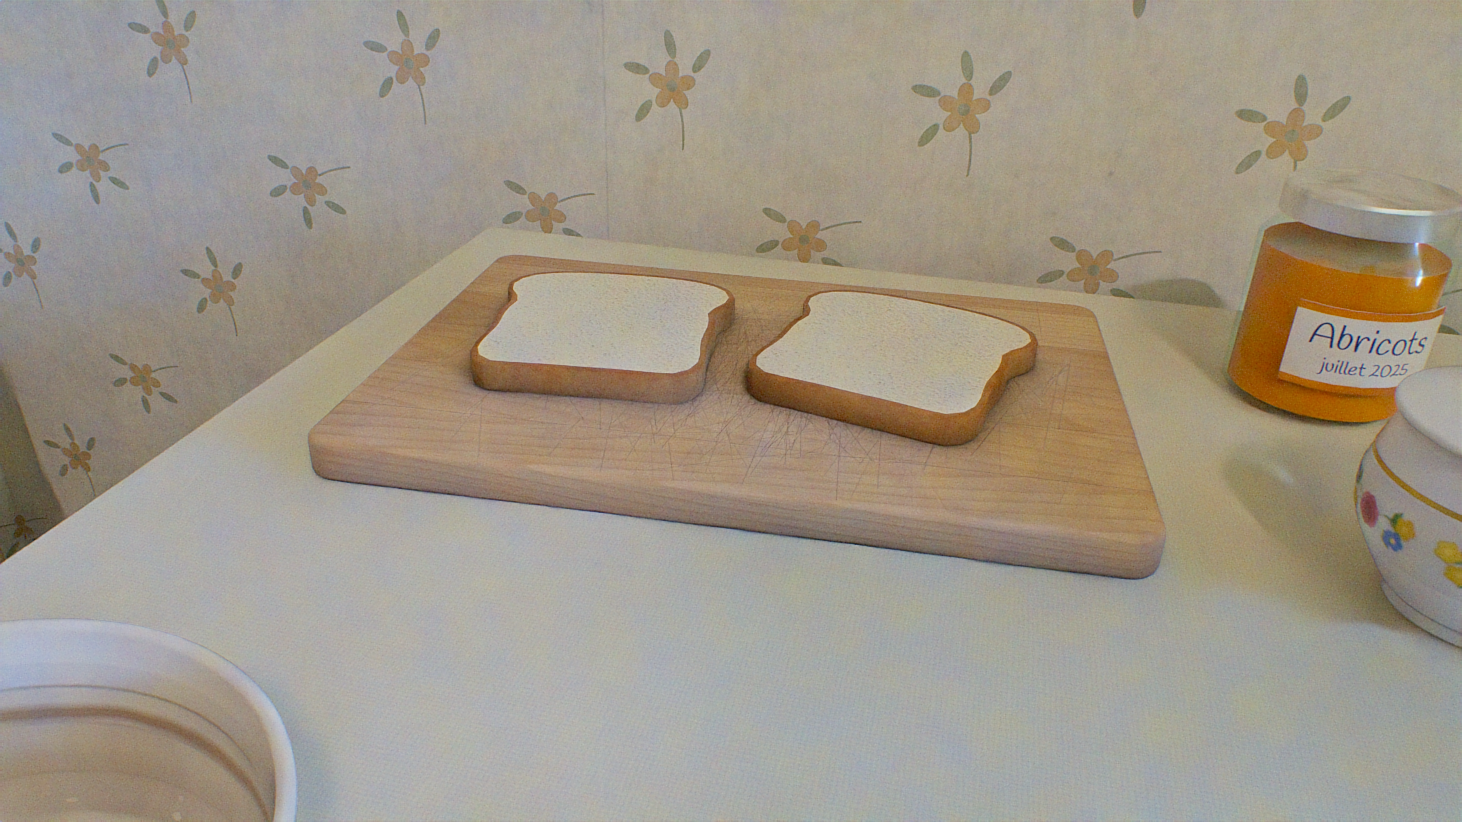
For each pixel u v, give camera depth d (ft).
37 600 1.155
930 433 1.385
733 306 1.708
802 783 0.962
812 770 0.976
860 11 2.042
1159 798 0.960
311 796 0.934
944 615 1.177
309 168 2.480
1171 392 1.683
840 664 1.101
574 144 2.298
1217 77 1.946
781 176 2.220
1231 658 1.130
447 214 2.447
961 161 2.120
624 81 2.211
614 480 1.301
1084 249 2.138
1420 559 1.110
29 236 2.766
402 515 1.317
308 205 2.525
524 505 1.344
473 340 1.634
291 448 1.451
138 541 1.254
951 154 2.118
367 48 2.316
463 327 1.675
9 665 0.753
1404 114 1.901
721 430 1.407
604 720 1.022
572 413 1.437
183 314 2.758
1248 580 1.253
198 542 1.256
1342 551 1.311
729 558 1.257
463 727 1.010
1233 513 1.379
